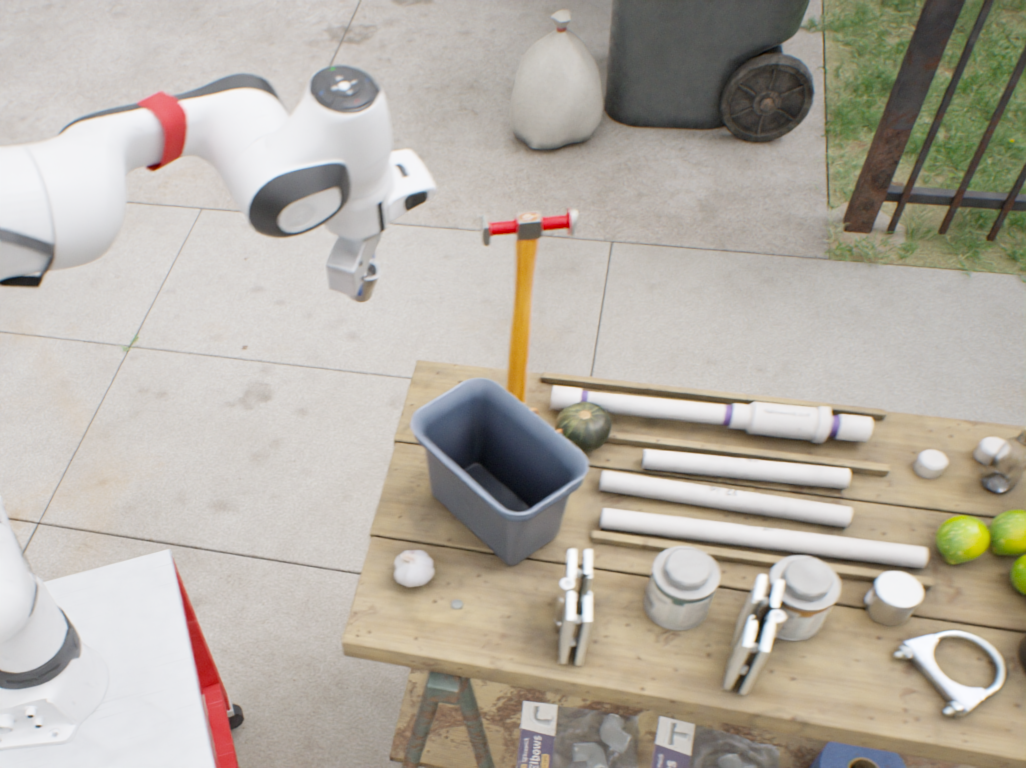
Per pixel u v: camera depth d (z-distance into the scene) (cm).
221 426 249.6
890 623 116.6
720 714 114.5
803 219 275.0
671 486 128.4
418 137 313.4
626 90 297.7
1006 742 107.9
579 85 284.9
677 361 248.6
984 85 301.8
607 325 258.1
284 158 98.4
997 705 110.4
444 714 169.1
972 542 117.2
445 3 359.6
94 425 253.8
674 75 289.7
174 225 298.6
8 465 248.5
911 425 133.9
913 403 234.2
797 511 124.9
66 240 89.3
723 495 126.9
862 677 113.7
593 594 123.1
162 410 254.7
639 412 136.1
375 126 98.7
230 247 290.2
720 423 134.5
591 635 119.9
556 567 125.9
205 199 304.7
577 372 249.5
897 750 111.5
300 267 282.3
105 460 246.5
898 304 253.1
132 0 381.8
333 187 100.6
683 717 165.0
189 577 223.9
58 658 129.7
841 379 240.4
